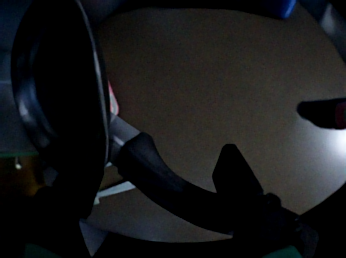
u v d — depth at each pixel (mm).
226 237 169
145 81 240
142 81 243
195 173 199
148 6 249
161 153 223
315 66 113
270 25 143
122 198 261
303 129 131
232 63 178
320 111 115
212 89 192
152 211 230
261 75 160
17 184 386
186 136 207
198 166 198
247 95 170
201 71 198
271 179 151
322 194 98
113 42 288
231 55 178
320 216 461
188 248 1100
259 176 159
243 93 173
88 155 65
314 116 121
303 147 130
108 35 302
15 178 388
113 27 296
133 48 257
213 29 188
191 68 205
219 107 187
